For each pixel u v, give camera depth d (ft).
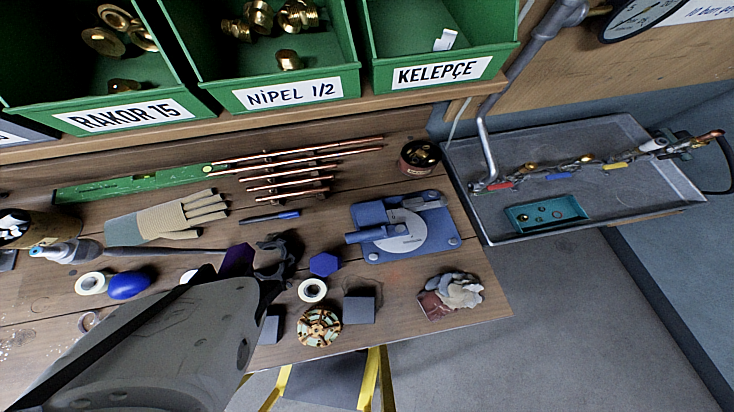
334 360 3.133
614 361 3.808
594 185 2.306
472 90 0.808
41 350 1.412
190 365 0.381
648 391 3.661
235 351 0.444
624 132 2.543
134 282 1.435
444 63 0.685
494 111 1.903
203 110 0.695
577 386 3.684
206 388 0.382
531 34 1.086
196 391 0.370
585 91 1.857
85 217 1.725
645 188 2.295
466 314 1.489
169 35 0.609
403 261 1.611
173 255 1.623
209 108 0.696
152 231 1.619
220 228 1.695
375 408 3.577
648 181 2.323
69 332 1.448
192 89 0.637
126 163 1.722
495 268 4.350
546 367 3.776
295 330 1.454
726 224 2.975
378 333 1.448
